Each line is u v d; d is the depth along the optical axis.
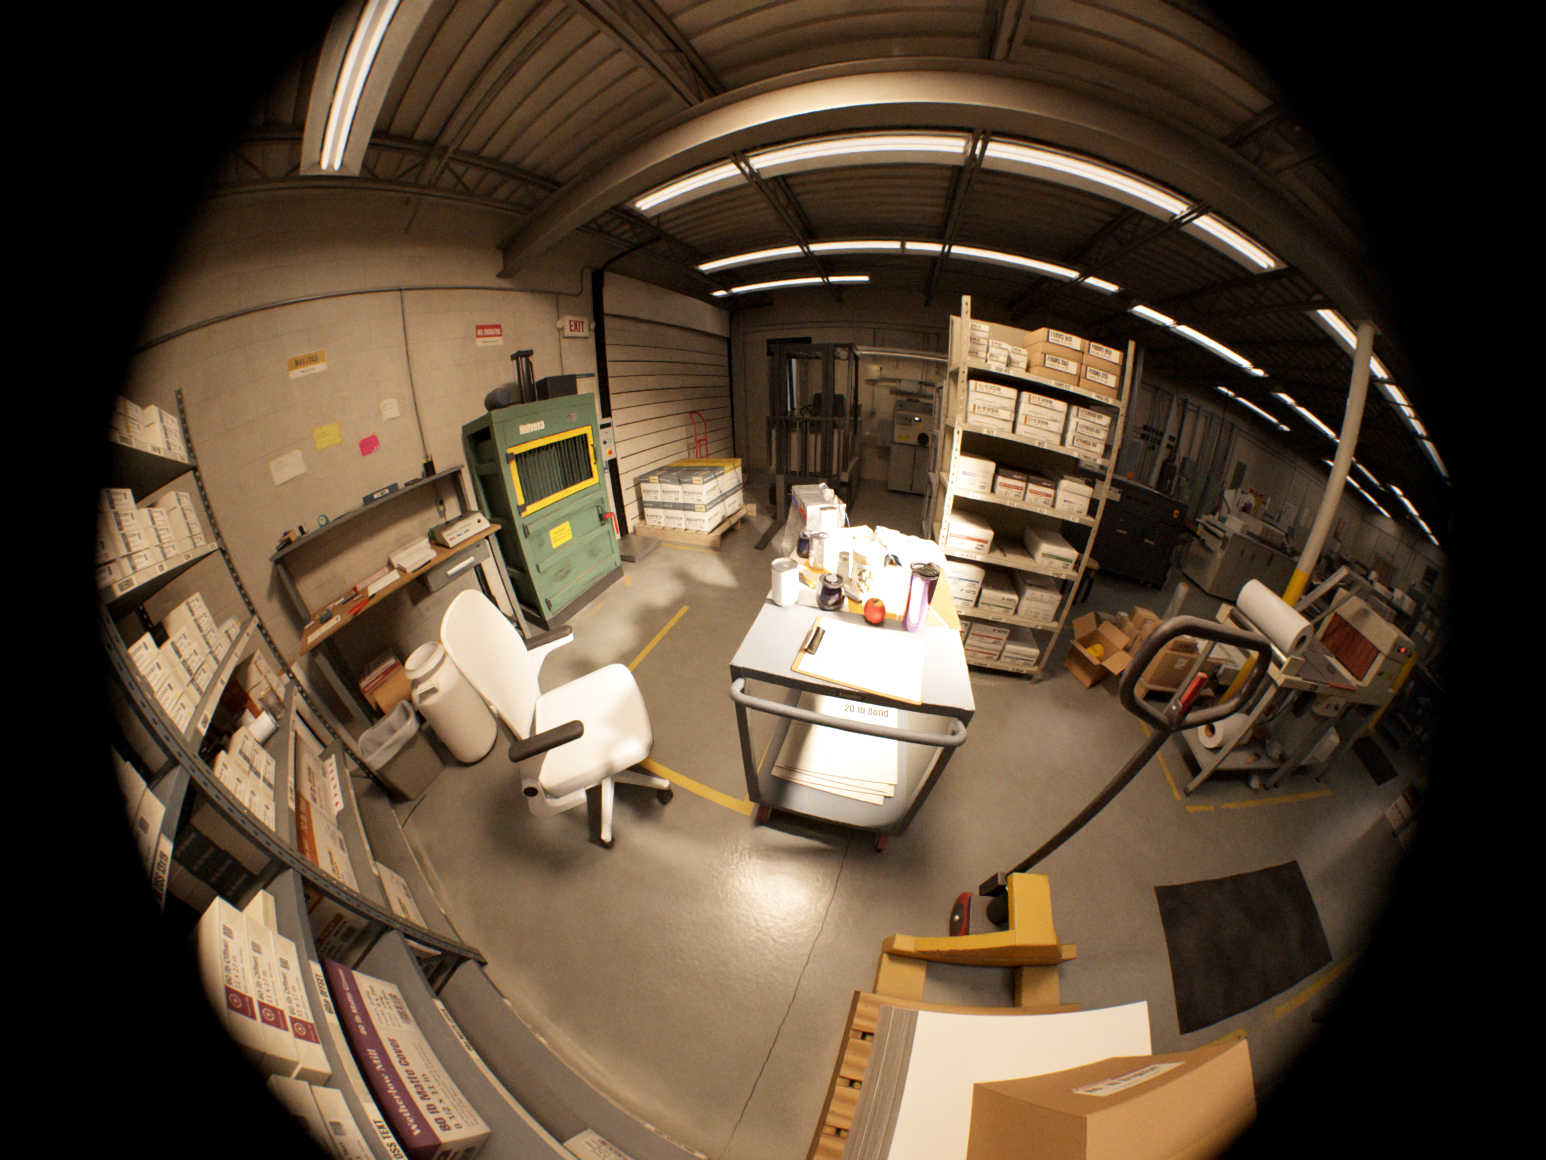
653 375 3.610
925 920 0.797
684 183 1.386
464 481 1.786
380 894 0.326
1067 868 0.788
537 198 1.276
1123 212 0.834
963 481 1.440
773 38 0.475
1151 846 0.682
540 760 0.766
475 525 1.561
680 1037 0.502
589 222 1.876
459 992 0.358
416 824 0.830
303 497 0.660
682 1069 0.418
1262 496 2.144
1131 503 2.298
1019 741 1.374
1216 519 2.155
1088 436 1.064
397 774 0.848
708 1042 0.499
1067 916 0.638
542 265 1.793
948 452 1.692
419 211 0.700
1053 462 1.446
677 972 0.681
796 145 1.106
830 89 0.615
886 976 0.623
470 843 0.873
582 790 0.909
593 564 2.583
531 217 1.205
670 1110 0.305
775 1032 0.536
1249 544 1.705
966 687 0.689
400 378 1.097
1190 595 2.367
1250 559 1.743
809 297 4.755
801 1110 0.329
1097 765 1.124
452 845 0.831
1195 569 2.571
